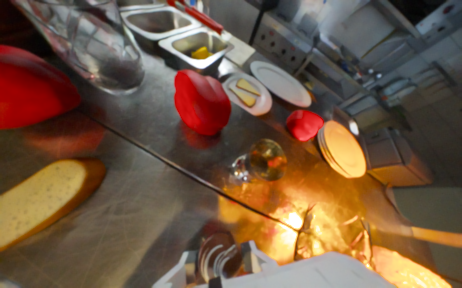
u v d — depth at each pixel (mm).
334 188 235
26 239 81
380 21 1060
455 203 650
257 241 145
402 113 1493
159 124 163
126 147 136
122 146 135
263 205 168
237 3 979
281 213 172
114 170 123
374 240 216
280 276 64
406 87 1275
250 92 319
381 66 1310
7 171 91
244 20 1062
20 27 112
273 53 1208
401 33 975
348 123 494
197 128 144
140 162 136
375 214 250
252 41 1304
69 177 97
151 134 153
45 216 82
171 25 291
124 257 99
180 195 137
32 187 85
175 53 206
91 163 110
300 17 1227
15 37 111
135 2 277
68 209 93
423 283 145
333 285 55
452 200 665
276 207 173
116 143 134
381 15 1029
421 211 756
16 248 78
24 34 115
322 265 68
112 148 130
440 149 1108
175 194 135
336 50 1256
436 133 1188
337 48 1263
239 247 135
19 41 115
